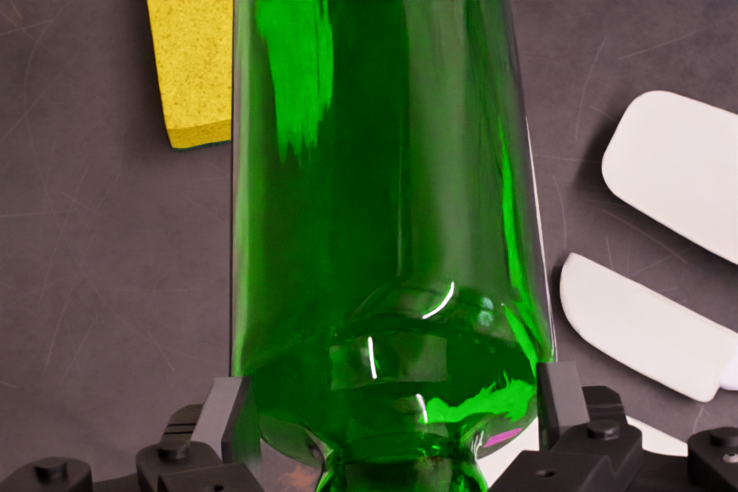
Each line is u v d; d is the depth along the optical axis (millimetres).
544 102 702
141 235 687
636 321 658
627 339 658
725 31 712
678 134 682
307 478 654
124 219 689
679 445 649
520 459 236
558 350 669
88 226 688
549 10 716
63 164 697
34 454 659
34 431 662
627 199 670
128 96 706
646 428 652
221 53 685
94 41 714
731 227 668
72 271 682
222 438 270
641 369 658
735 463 242
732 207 672
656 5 716
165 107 678
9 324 676
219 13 692
